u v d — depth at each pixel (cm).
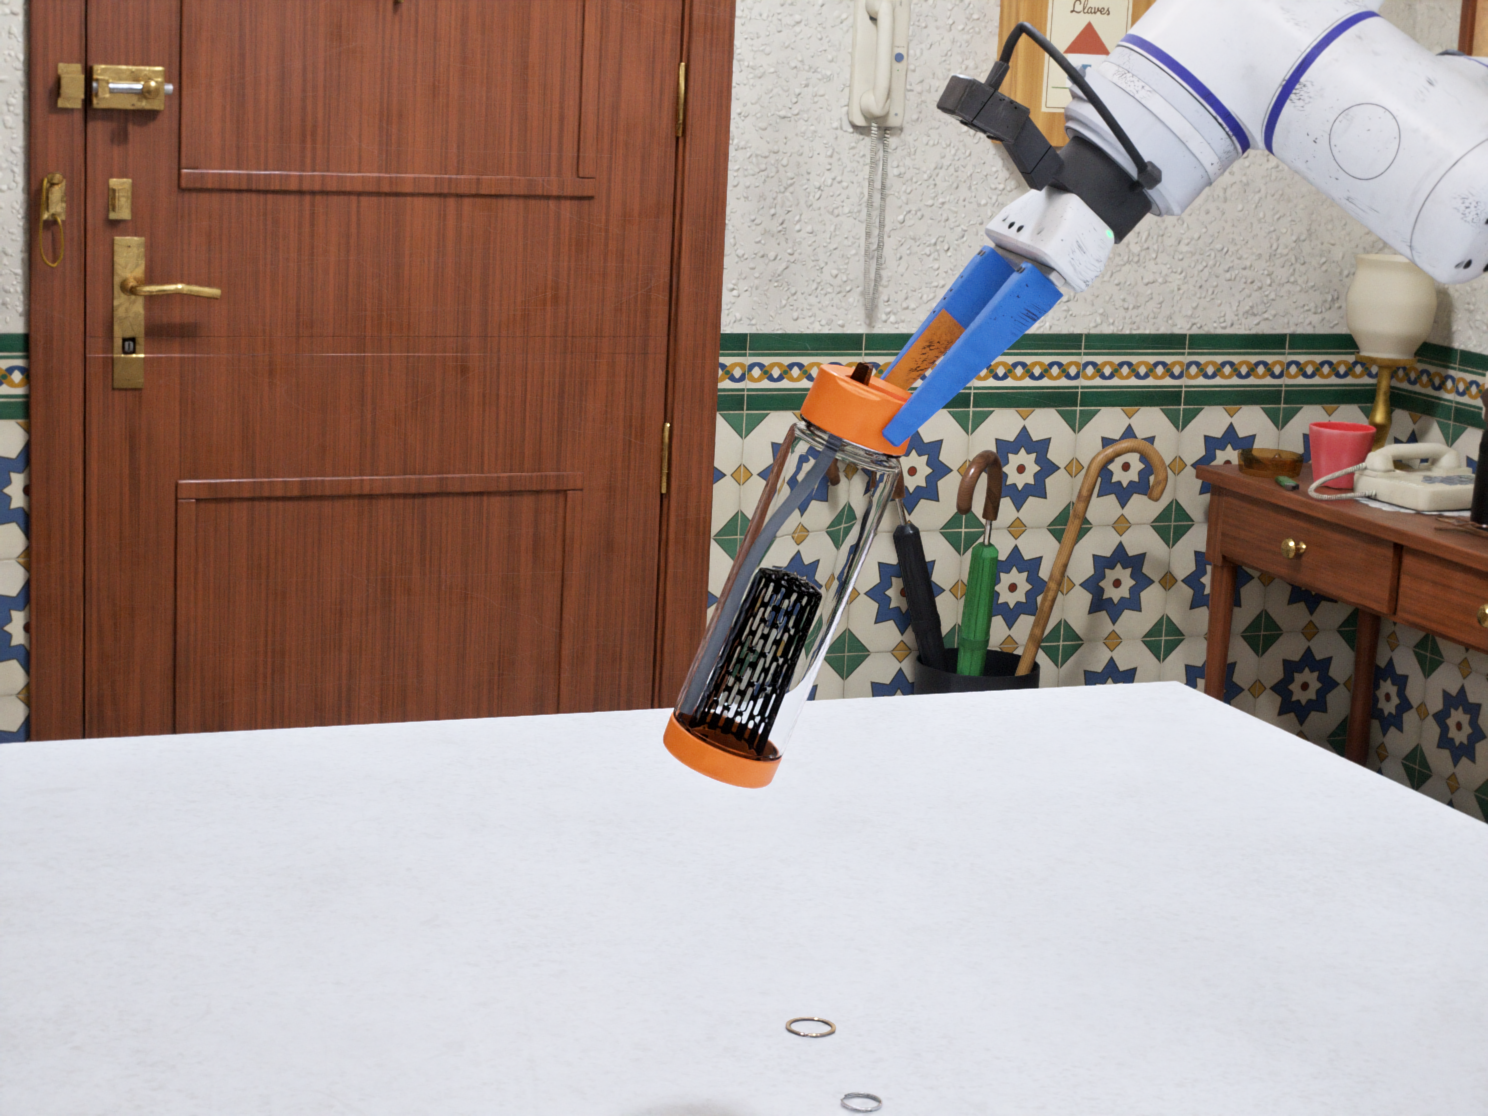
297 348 396.8
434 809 213.0
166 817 207.4
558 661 422.7
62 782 215.2
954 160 431.6
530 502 415.6
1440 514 417.6
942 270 434.6
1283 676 476.3
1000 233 163.7
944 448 441.2
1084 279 156.2
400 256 400.0
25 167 376.3
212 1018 167.3
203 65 383.4
